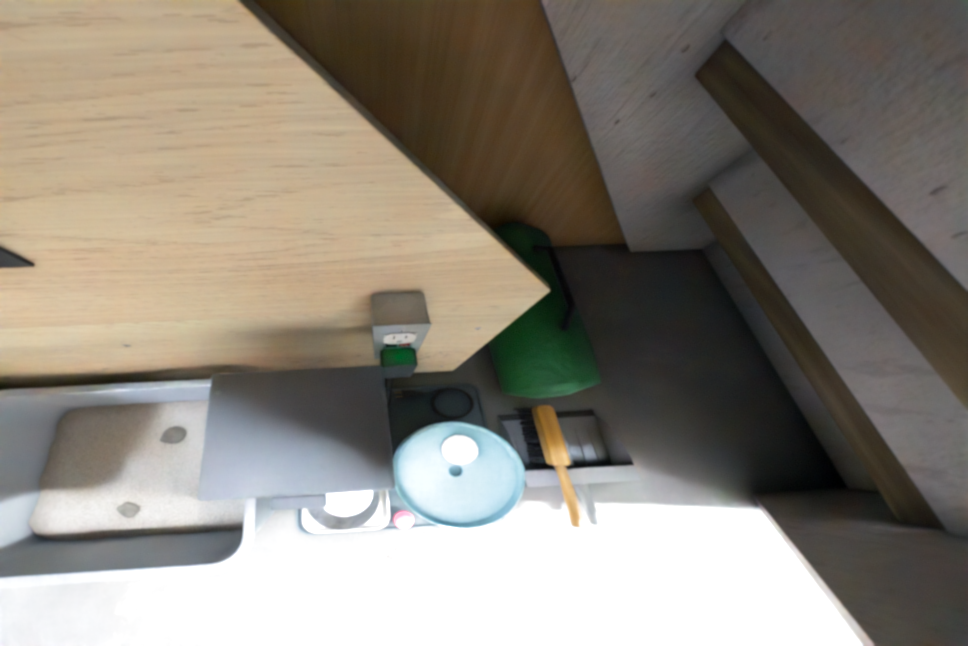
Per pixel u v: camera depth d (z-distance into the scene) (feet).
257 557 1.544
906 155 0.675
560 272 1.389
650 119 1.269
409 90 1.184
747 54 0.925
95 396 1.454
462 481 1.342
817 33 0.785
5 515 1.387
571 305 1.330
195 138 0.361
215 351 1.223
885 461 1.163
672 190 1.676
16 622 1.444
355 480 0.721
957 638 0.575
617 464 1.669
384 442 0.753
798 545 1.002
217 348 1.185
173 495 1.518
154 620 1.448
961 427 0.986
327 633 1.432
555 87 1.202
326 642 1.420
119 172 0.400
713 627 1.445
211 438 0.758
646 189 1.658
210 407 0.786
